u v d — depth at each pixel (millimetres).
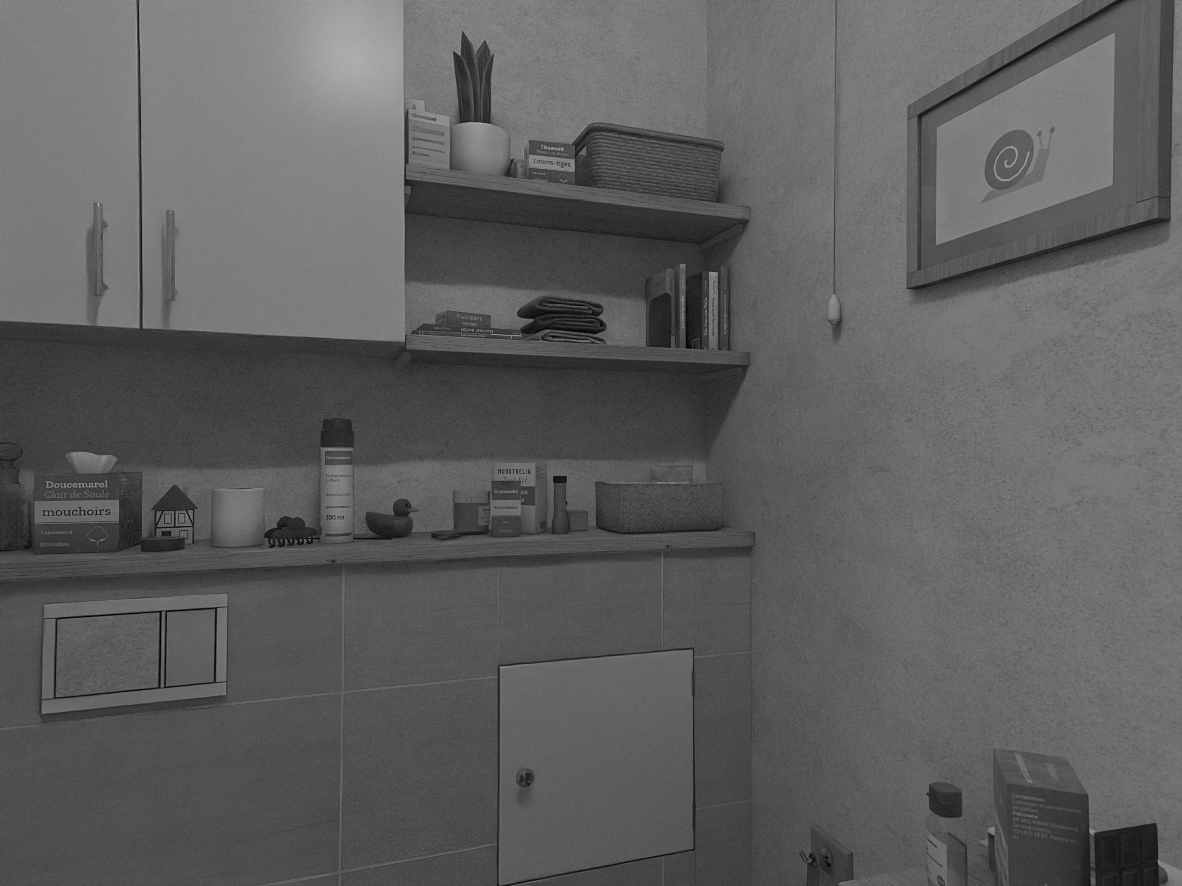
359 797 1346
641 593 1525
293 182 1298
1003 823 701
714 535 1559
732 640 1592
